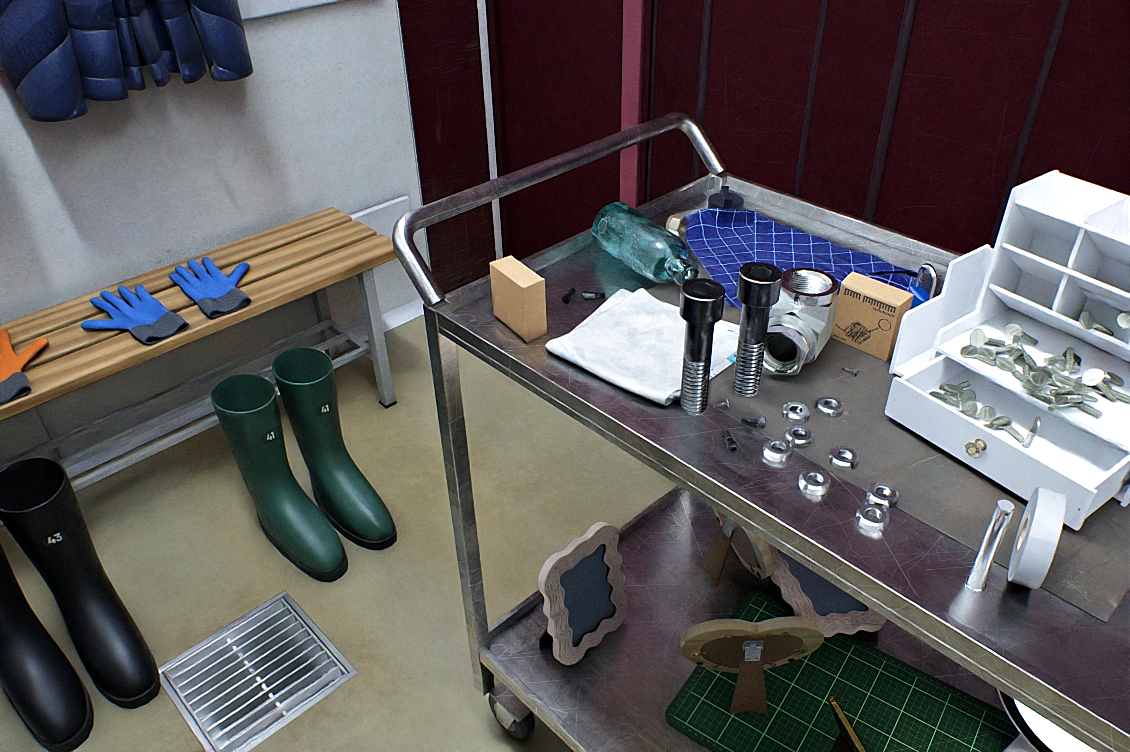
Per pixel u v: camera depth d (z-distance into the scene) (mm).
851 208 1754
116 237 1939
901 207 1675
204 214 2061
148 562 1841
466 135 2510
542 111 2411
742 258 1105
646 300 1014
